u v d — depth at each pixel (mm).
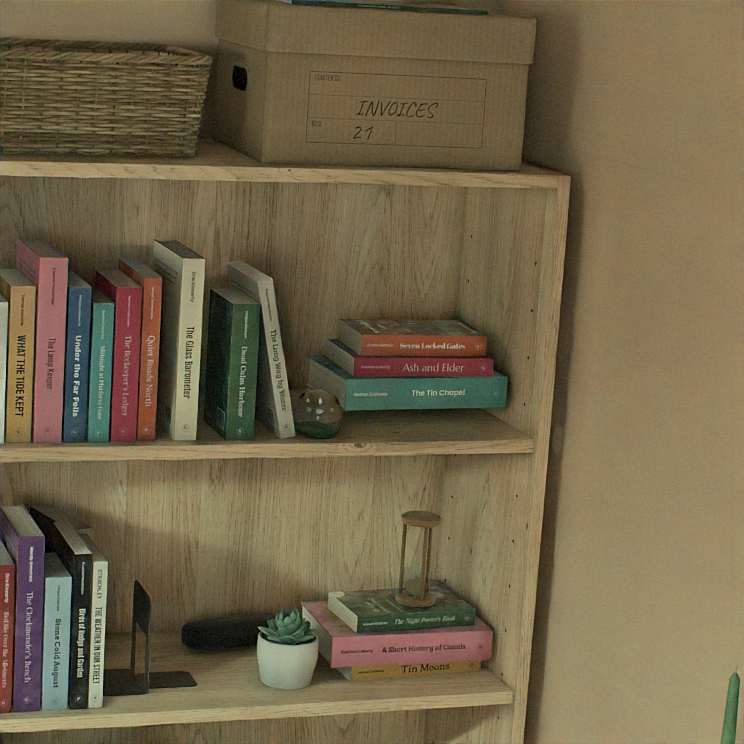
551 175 2792
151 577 3072
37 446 2655
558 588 2919
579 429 2853
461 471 3122
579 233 2850
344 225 3055
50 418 2669
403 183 2727
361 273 3079
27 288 2628
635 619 2698
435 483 3188
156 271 2816
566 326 2890
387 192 3066
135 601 2894
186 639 3006
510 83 2778
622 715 2733
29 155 2627
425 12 2726
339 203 3046
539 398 2858
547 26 2942
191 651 3015
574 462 2868
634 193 2695
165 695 2836
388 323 2951
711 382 2508
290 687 2885
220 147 2862
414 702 2896
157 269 2811
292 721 3193
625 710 2725
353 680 2941
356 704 2868
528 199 2888
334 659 2919
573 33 2862
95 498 3019
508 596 2960
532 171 2822
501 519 2982
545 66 2949
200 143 2898
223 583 3110
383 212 3071
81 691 2758
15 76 2817
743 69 2430
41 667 2745
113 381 2685
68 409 2674
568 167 2881
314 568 3152
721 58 2479
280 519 3118
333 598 3014
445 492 3182
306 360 3080
